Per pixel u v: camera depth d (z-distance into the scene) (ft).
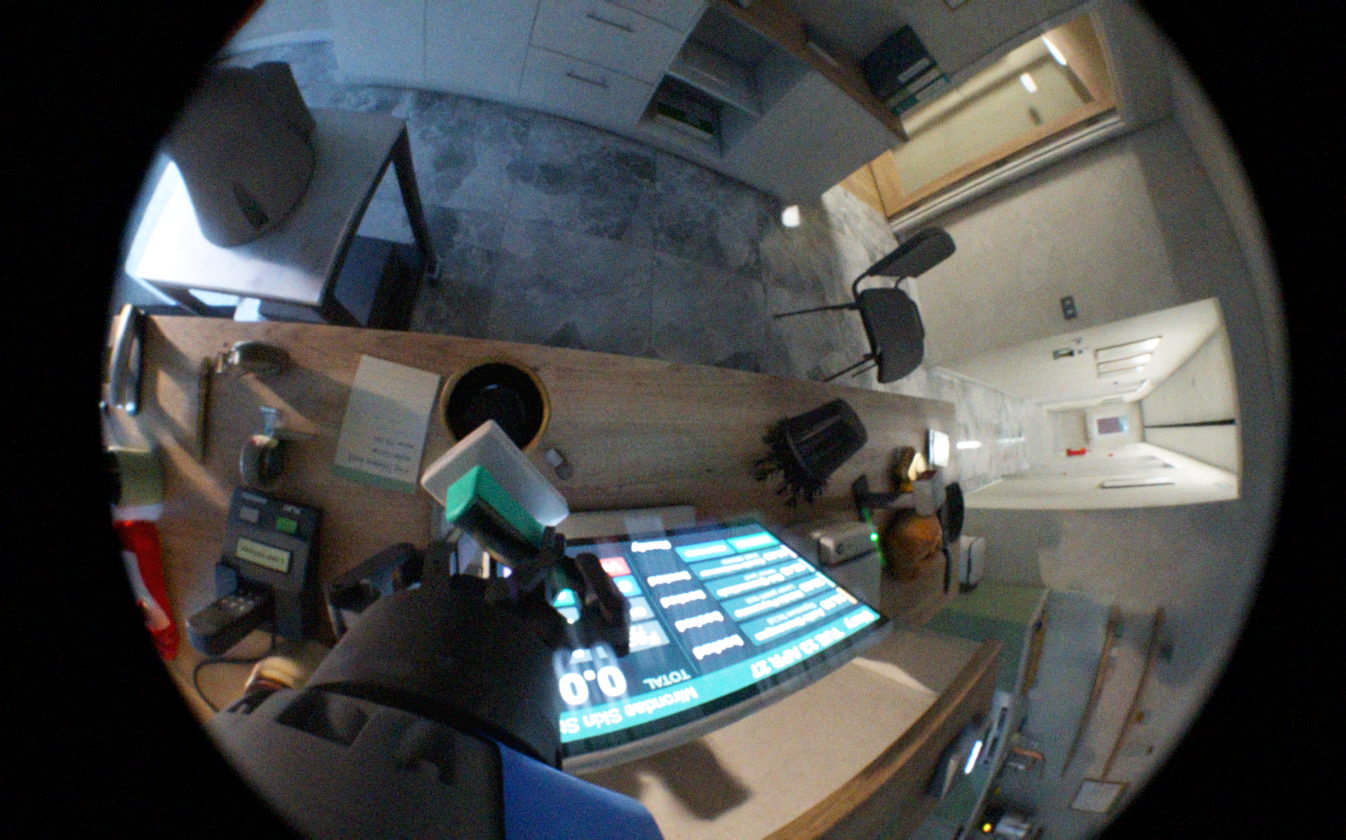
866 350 6.951
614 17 2.679
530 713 0.212
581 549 1.164
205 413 0.673
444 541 0.526
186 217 0.613
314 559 0.845
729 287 5.277
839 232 7.202
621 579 1.042
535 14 2.479
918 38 3.044
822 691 1.759
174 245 0.582
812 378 5.928
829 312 6.474
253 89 0.477
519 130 3.877
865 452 2.552
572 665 0.686
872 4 3.047
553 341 3.849
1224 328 2.225
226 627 0.382
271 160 0.777
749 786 1.076
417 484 1.157
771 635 0.883
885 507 2.259
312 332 0.986
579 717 0.555
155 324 0.483
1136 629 3.071
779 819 0.869
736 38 3.865
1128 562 3.637
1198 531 2.461
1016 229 6.024
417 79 2.859
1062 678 4.052
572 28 2.745
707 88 3.768
